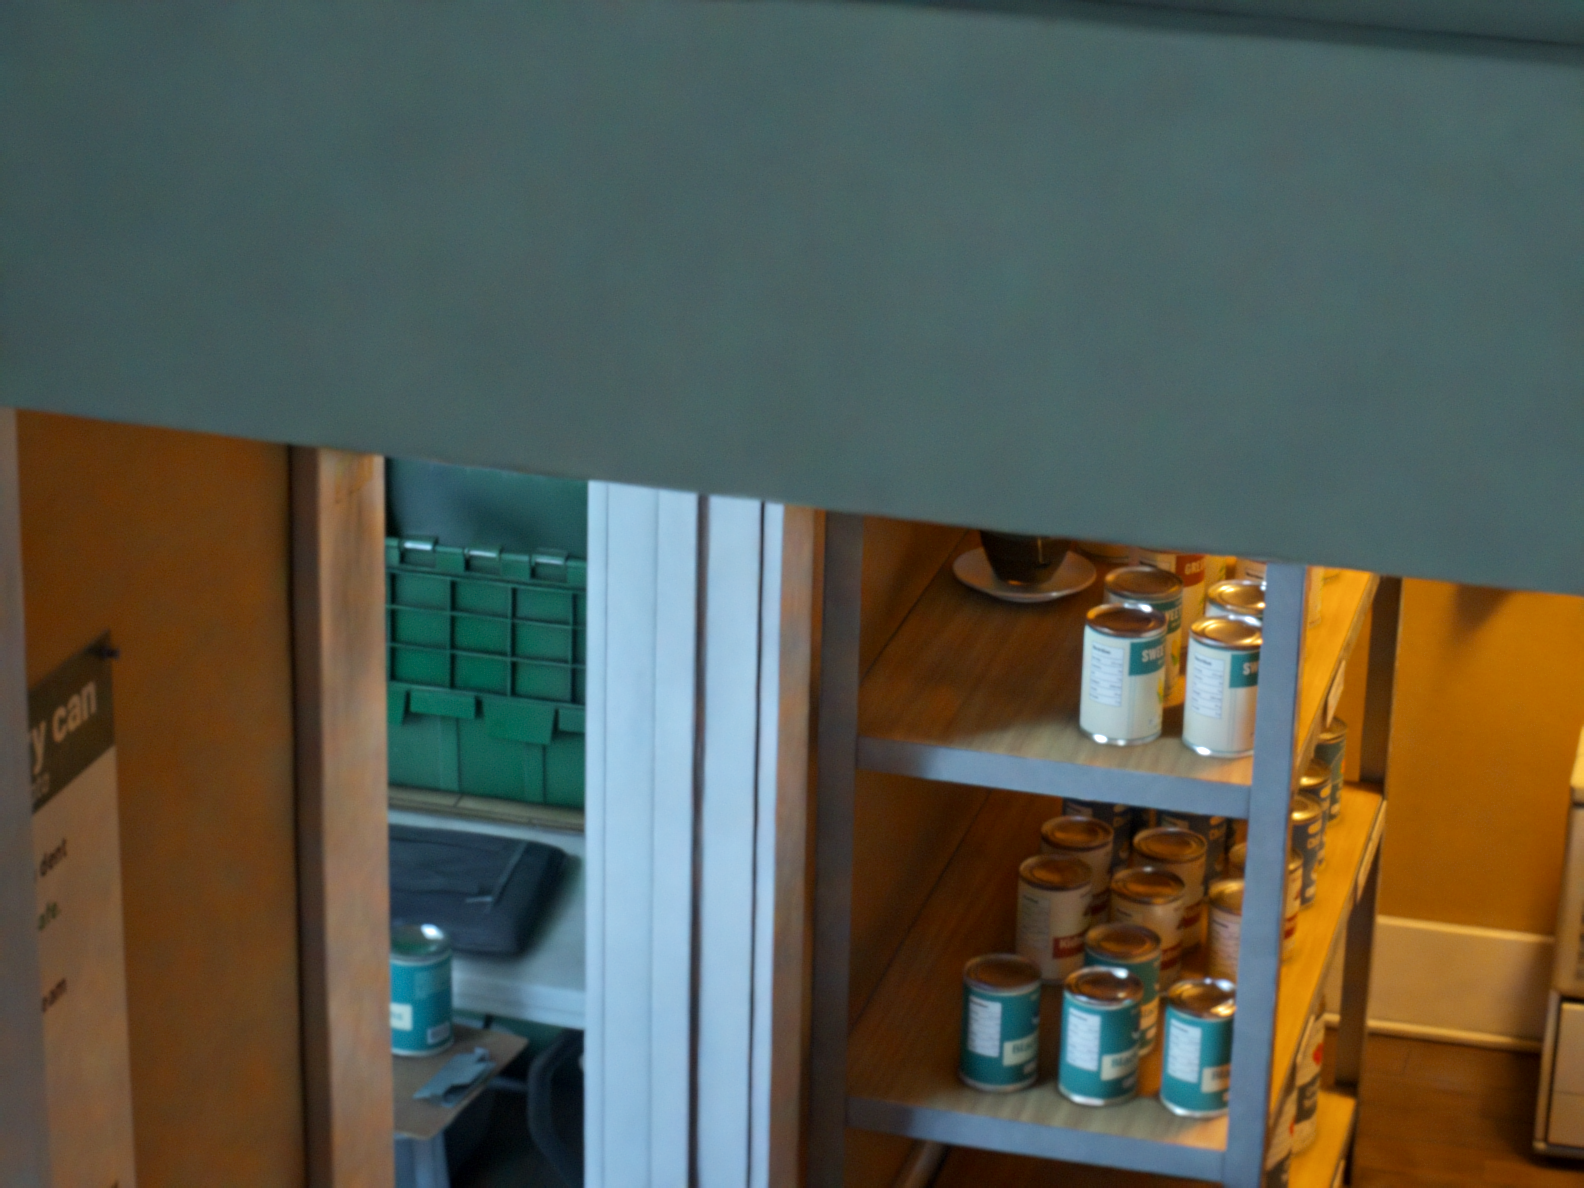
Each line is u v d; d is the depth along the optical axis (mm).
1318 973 3892
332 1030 2344
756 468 756
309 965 2332
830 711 3493
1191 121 720
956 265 737
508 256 757
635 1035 3479
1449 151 711
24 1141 1024
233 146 764
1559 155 706
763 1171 3492
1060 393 739
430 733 4227
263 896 2267
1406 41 716
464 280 760
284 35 756
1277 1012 3501
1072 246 731
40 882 1952
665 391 757
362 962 2388
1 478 991
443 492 4525
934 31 727
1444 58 708
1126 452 739
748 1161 3494
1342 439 729
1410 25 729
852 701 3486
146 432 2044
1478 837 4792
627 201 749
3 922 1002
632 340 756
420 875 3968
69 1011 1999
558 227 753
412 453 772
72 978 2000
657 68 740
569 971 3882
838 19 730
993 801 4278
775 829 3402
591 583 3380
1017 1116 3570
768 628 3353
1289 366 728
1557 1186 4488
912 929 3952
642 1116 3499
